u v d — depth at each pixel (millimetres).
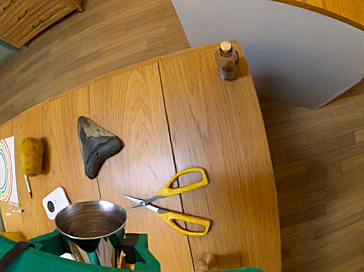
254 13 426
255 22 462
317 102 879
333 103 979
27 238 461
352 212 876
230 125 368
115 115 421
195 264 353
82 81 1361
